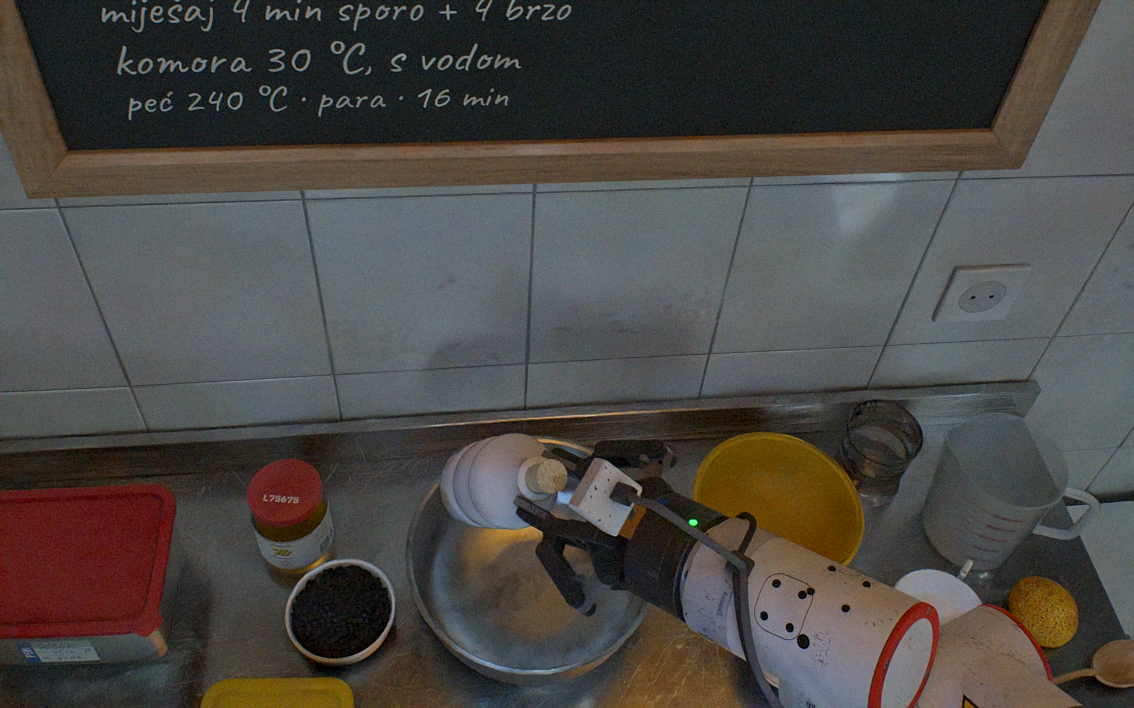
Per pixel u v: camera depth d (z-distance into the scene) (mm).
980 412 1243
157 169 822
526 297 1028
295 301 990
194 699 963
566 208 946
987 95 889
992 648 685
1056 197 1017
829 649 591
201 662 989
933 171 933
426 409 1141
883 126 900
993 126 910
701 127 875
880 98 877
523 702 986
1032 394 1229
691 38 808
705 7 789
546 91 827
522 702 986
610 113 851
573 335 1080
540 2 767
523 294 1024
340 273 970
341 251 950
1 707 937
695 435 1205
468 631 1020
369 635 994
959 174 980
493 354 1086
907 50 843
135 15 734
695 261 1020
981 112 902
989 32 840
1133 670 1038
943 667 675
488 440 860
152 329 993
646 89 838
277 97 800
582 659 1002
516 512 790
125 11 731
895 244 1039
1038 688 645
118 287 947
